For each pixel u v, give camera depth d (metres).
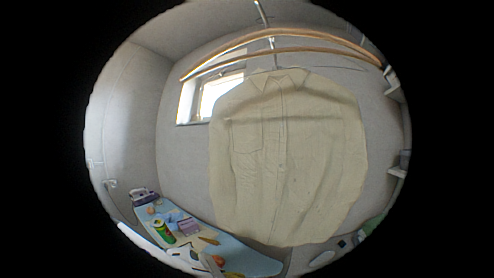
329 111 0.177
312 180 0.182
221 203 0.261
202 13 0.199
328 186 0.172
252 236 0.227
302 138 0.196
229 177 0.260
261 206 0.228
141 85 0.477
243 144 0.255
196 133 0.472
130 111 0.442
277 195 0.203
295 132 0.202
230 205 0.257
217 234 0.327
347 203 0.134
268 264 0.129
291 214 0.193
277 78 0.241
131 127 0.467
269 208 0.213
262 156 0.236
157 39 0.298
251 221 0.237
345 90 0.159
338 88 0.167
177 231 0.274
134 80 0.396
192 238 0.258
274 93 0.221
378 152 0.180
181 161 0.517
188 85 0.597
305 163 0.189
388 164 0.140
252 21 0.341
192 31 0.369
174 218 0.361
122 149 0.389
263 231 0.214
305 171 0.189
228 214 0.259
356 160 0.144
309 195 0.179
